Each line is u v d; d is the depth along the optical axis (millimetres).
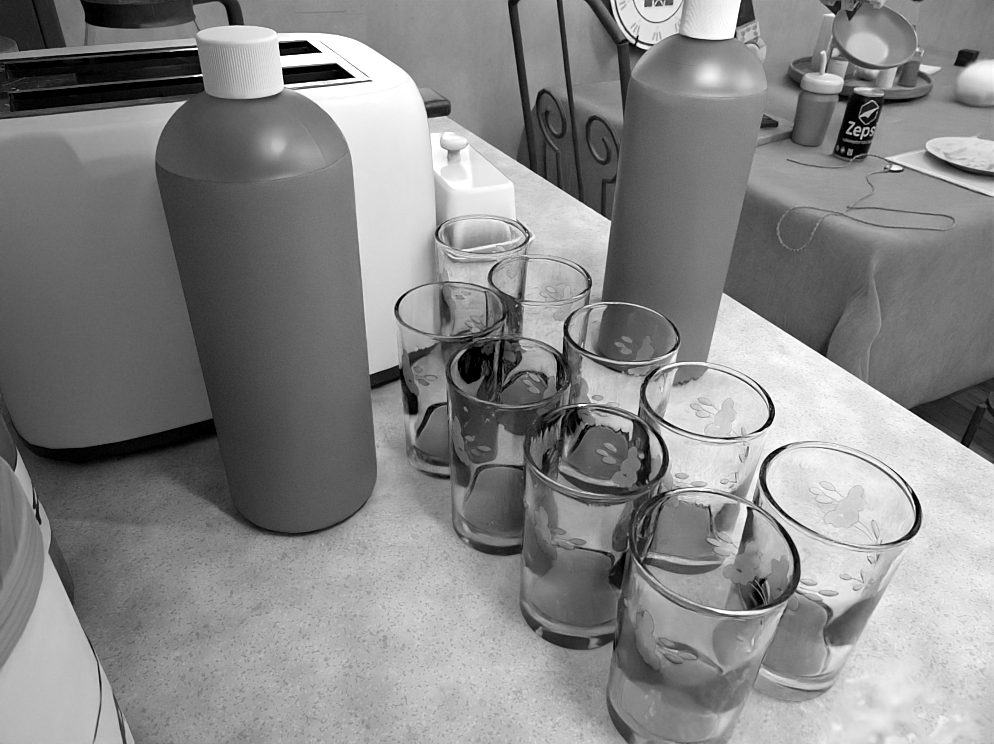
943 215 1191
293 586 371
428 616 360
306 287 319
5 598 169
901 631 362
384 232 443
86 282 374
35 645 182
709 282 477
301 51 486
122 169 356
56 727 192
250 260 303
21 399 405
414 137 431
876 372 1280
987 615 371
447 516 413
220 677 330
